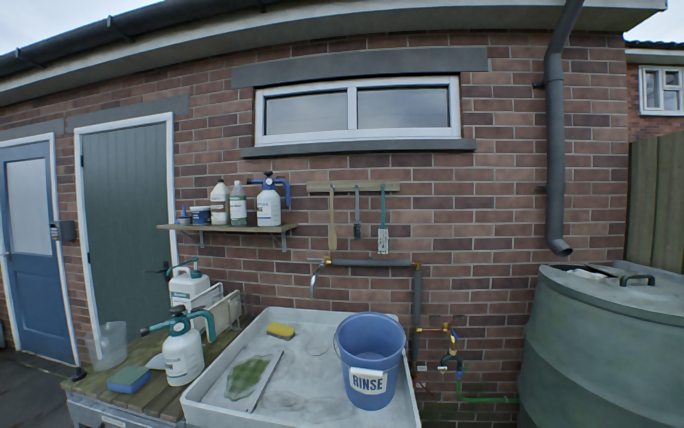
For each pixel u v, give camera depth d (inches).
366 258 39.32
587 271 28.65
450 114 37.72
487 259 36.78
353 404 21.53
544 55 31.73
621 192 33.13
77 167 46.42
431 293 38.32
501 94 34.88
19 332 54.68
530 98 34.41
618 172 33.04
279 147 38.68
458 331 38.09
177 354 21.99
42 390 42.92
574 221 34.54
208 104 41.62
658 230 28.60
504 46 34.38
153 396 20.46
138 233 45.55
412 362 37.93
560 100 30.44
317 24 34.58
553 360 23.02
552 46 29.96
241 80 40.28
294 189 40.21
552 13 29.82
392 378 20.83
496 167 35.87
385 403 20.97
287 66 39.03
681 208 25.63
